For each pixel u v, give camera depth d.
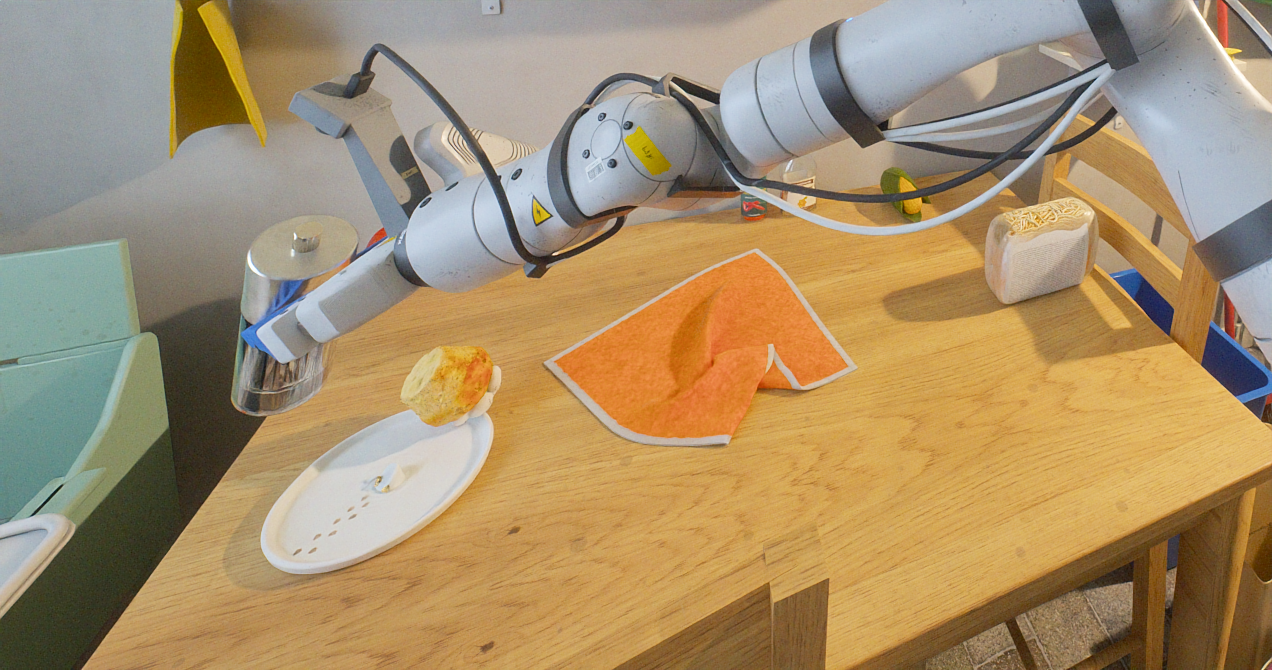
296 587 0.535
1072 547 0.591
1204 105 0.350
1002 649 1.129
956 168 1.373
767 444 0.686
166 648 0.491
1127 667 1.109
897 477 0.654
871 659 0.503
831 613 0.531
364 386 0.743
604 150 0.368
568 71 1.032
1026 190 1.463
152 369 0.752
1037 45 1.399
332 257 0.441
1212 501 0.653
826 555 0.576
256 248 0.424
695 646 0.356
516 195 0.396
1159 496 0.643
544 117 1.030
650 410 0.709
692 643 0.355
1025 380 0.788
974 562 0.574
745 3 1.126
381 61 0.930
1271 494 1.194
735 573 0.379
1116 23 0.323
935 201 1.224
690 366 0.781
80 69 0.806
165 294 0.880
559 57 1.023
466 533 0.584
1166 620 1.183
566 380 0.760
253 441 0.668
